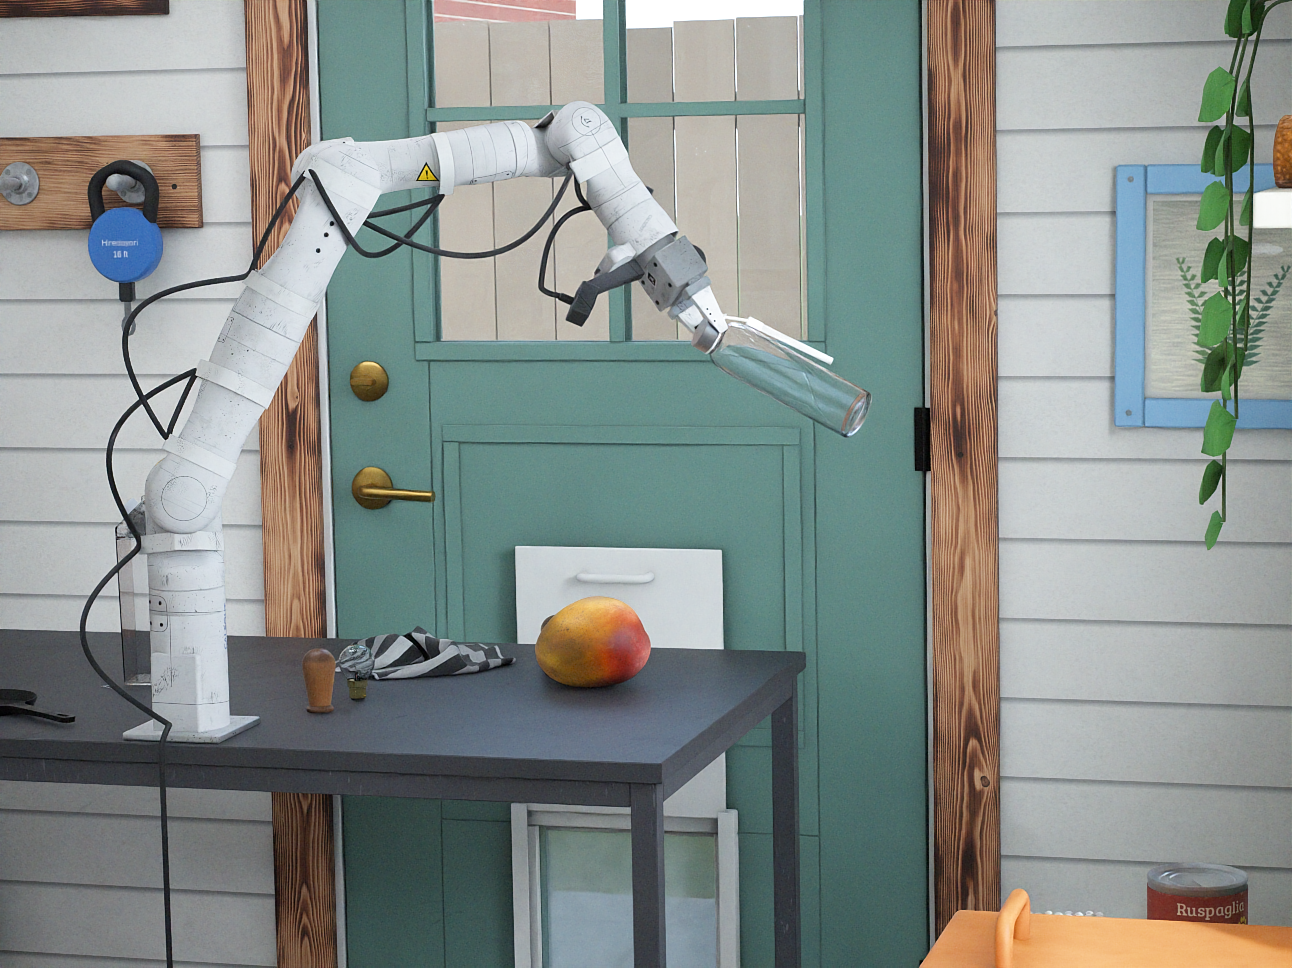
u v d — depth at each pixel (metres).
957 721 4.208
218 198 4.441
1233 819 4.139
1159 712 4.150
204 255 4.457
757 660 4.051
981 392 4.145
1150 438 4.109
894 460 4.212
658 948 3.430
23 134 4.514
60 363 4.542
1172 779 4.156
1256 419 4.048
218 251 4.450
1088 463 4.136
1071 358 4.126
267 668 4.062
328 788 3.518
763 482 4.267
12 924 4.676
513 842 4.405
